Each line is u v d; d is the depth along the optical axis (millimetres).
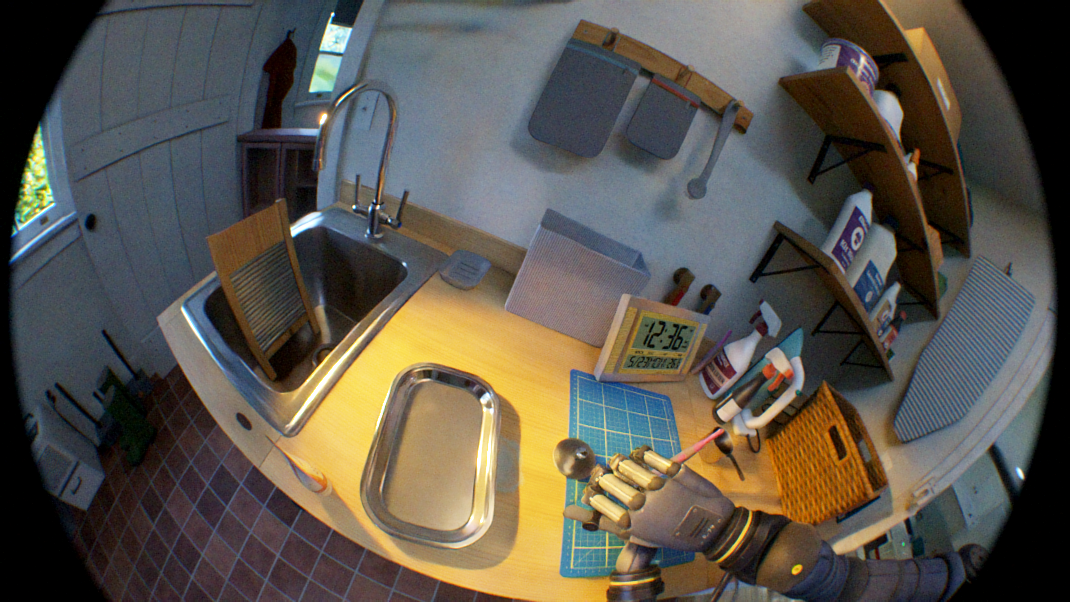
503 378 429
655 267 605
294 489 170
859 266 310
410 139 543
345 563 500
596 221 580
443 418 336
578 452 336
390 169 591
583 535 259
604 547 248
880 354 304
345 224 570
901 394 260
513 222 618
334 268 599
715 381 562
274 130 698
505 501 276
